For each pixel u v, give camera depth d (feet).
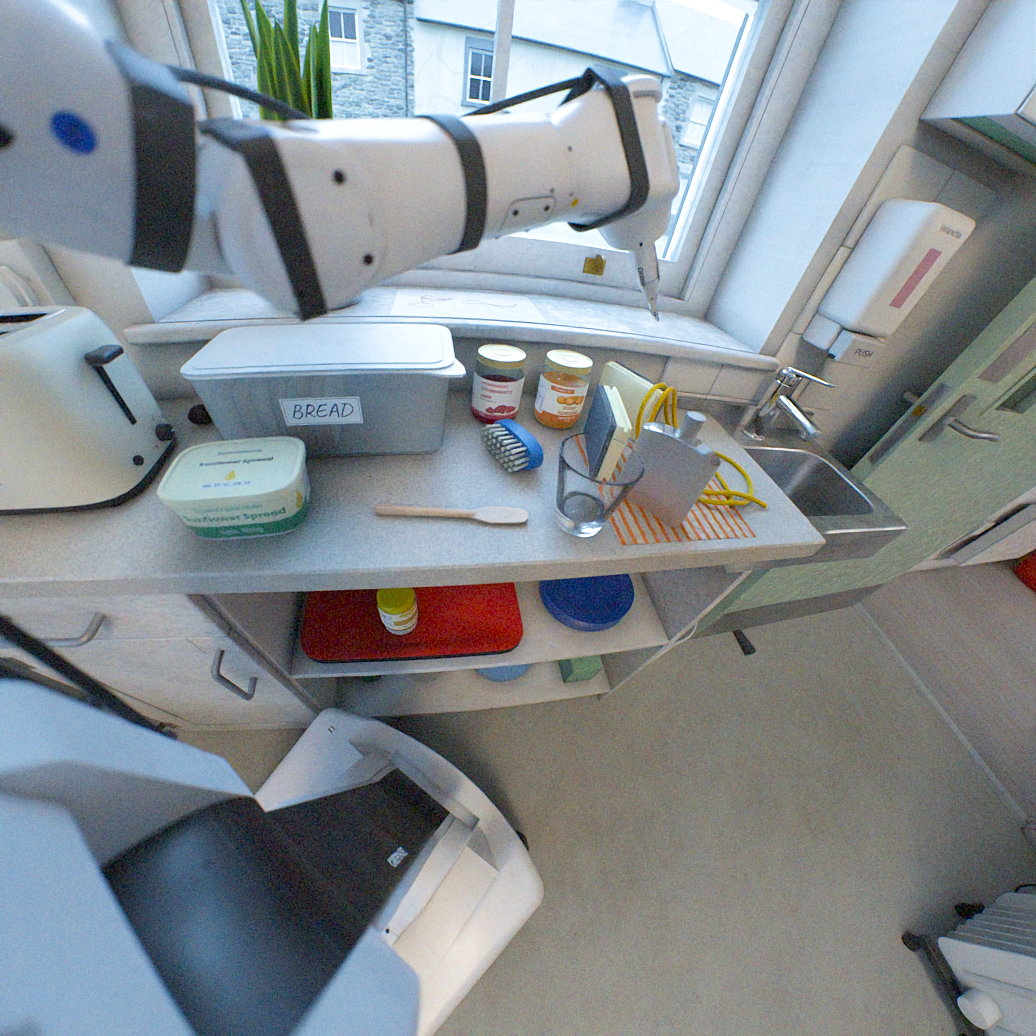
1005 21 0.878
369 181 0.517
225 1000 0.351
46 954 0.192
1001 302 1.881
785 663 4.201
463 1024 1.954
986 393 1.791
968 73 0.997
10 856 0.223
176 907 0.407
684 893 2.573
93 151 0.315
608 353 1.968
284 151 0.422
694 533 1.434
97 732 0.388
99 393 1.033
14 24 0.236
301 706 2.423
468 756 3.236
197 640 1.509
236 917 0.430
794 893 2.581
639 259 1.370
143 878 0.416
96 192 0.342
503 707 3.601
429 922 1.599
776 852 2.798
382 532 1.269
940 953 2.280
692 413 1.196
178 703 2.203
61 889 0.241
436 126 0.574
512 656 2.376
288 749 3.058
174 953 0.367
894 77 1.127
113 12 1.006
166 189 0.377
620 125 0.734
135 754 0.427
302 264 0.549
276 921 0.452
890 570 4.015
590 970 2.206
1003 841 2.861
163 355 1.576
